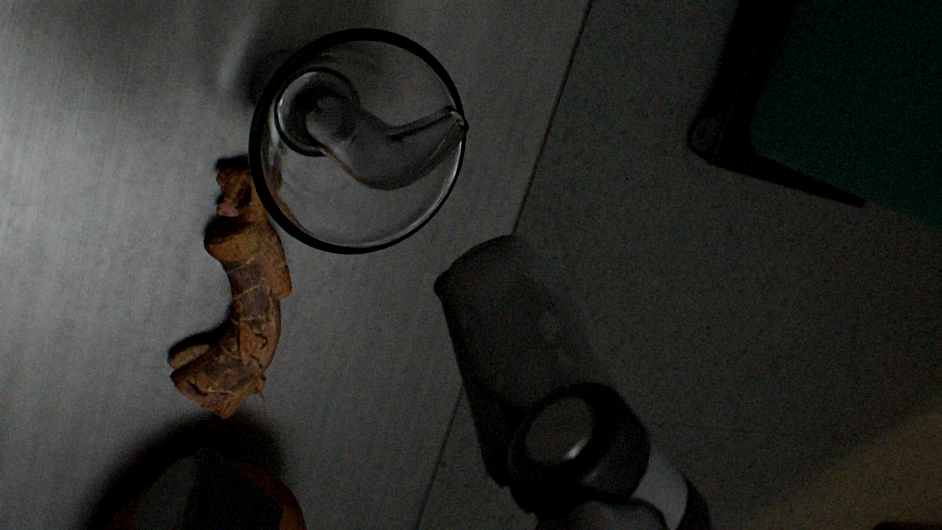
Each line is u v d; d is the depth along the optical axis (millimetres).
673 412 1696
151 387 272
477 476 1545
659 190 1494
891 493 2107
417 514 334
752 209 1599
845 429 1943
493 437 86
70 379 261
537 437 80
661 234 1529
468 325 101
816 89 1258
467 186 294
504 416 87
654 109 1432
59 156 238
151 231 256
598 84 1371
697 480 1794
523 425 83
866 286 1806
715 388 1722
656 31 1382
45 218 242
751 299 1678
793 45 1307
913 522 2193
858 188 1194
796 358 1792
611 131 1412
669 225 1530
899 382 1967
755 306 1689
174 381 263
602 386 80
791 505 1957
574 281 1485
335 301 288
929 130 1097
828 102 1236
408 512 332
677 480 81
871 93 1178
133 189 249
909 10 1148
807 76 1276
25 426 260
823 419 1898
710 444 1773
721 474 1820
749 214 1600
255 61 251
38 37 227
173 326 268
